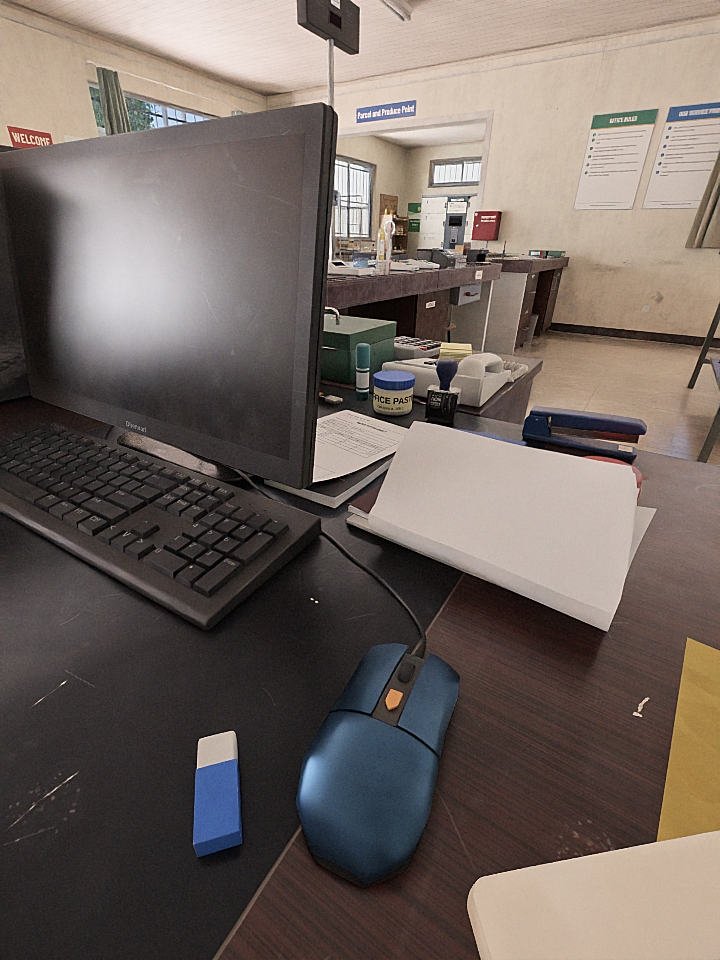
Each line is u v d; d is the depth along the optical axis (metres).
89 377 0.497
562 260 5.044
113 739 0.240
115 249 0.420
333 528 0.419
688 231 4.701
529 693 0.269
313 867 0.193
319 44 4.806
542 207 5.303
